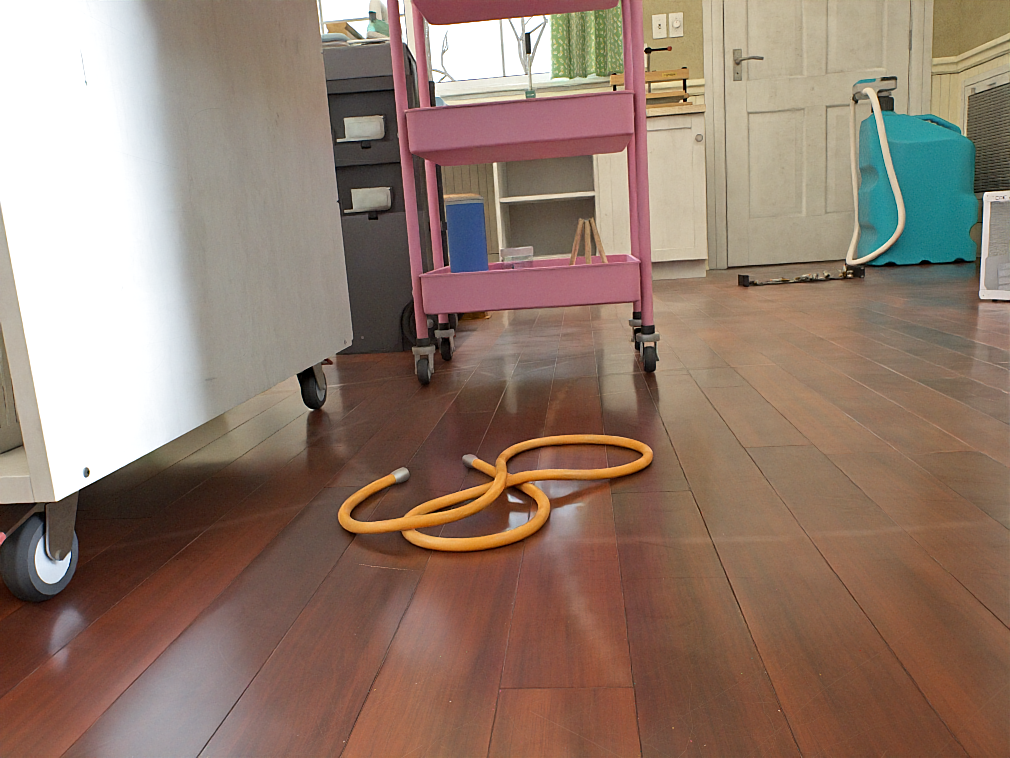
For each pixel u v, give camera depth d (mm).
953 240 3465
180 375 804
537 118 1381
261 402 1468
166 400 775
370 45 1875
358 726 470
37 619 641
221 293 904
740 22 3940
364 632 582
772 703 464
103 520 871
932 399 1142
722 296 2772
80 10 670
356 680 519
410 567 690
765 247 4138
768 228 4119
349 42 2358
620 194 3629
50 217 619
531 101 1376
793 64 3959
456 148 1406
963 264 3383
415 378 1603
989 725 431
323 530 794
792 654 514
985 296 2155
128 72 738
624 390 1349
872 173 3608
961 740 421
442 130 1399
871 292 2568
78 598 675
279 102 1113
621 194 3628
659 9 3960
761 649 522
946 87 3910
